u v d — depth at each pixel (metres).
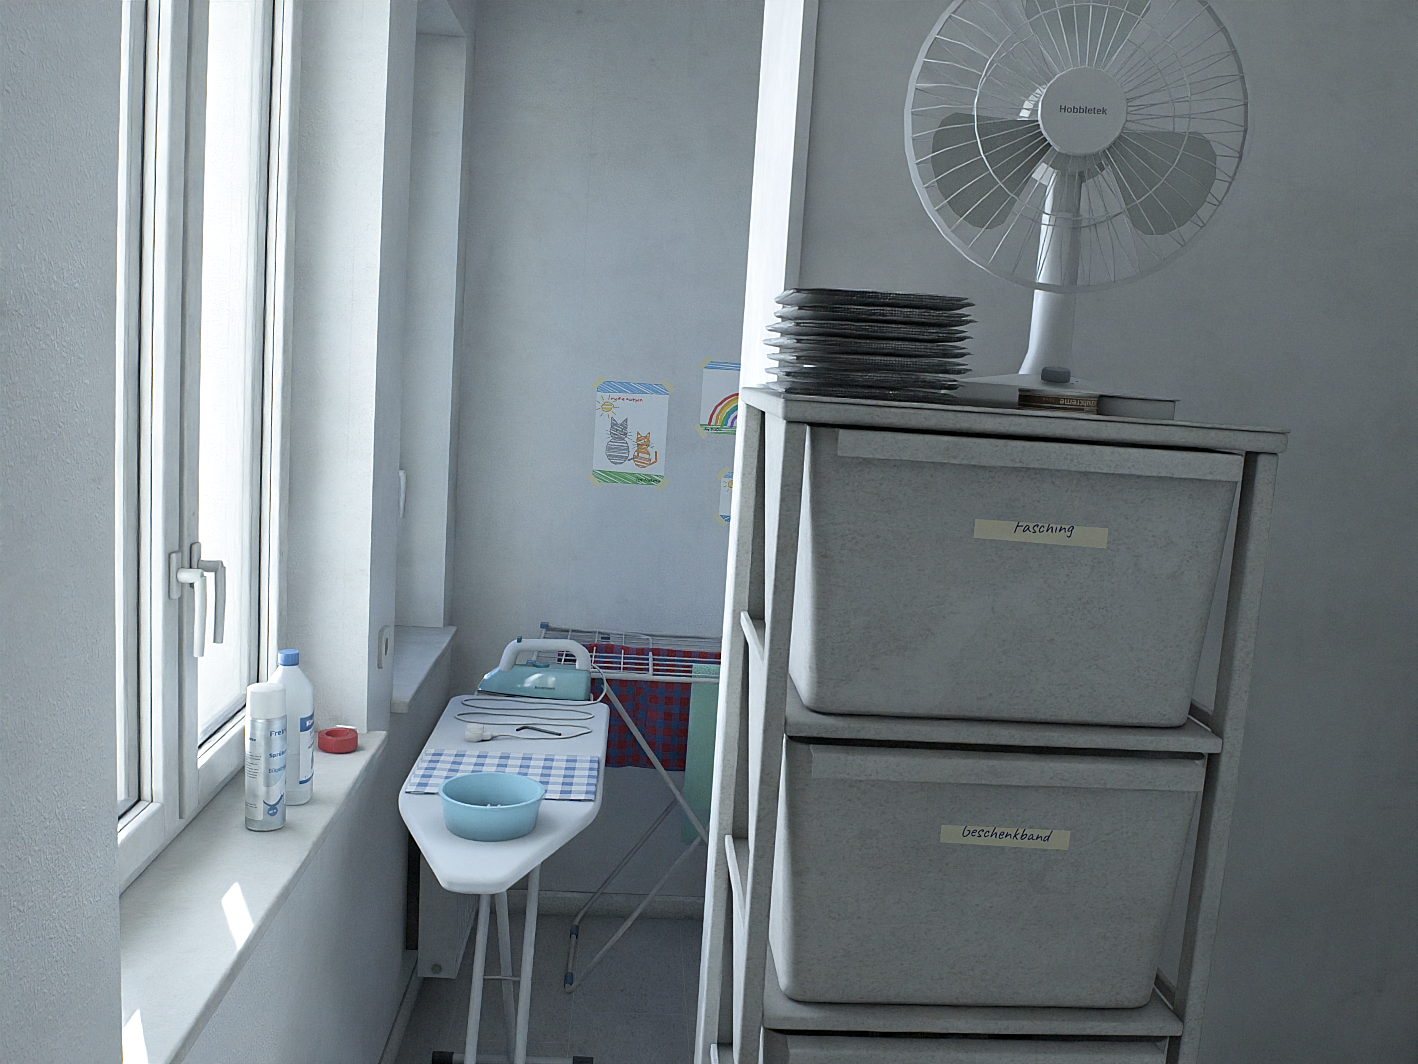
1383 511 1.588
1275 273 1.537
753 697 1.445
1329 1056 1.694
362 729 2.562
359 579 2.519
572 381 3.675
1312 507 1.582
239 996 1.752
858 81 1.475
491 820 2.111
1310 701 1.618
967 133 1.220
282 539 2.418
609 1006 3.356
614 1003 3.374
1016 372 1.535
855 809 1.123
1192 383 1.550
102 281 1.181
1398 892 1.665
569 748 2.660
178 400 1.819
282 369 2.355
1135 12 1.180
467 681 3.781
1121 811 1.138
